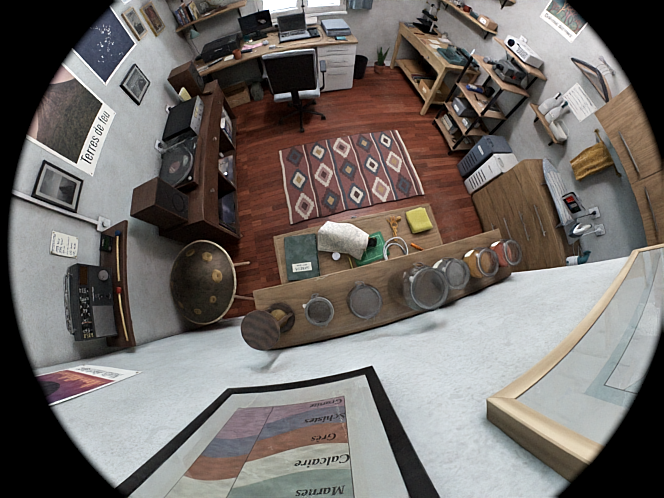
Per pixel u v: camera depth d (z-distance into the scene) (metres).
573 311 0.168
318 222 1.827
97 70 0.374
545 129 1.048
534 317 0.221
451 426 0.111
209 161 1.233
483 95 1.434
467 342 0.252
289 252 0.941
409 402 0.165
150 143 0.981
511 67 0.911
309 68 1.240
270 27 1.454
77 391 0.132
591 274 0.223
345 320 0.493
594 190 0.773
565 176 1.012
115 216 0.692
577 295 0.196
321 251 0.970
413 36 1.545
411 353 0.286
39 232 0.246
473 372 0.174
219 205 1.661
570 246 0.975
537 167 1.093
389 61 2.286
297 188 1.882
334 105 2.128
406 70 2.126
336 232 0.892
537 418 0.061
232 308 1.646
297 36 1.427
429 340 0.314
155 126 1.016
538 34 0.620
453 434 0.101
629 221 0.518
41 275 0.242
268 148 1.975
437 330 0.348
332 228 0.902
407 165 1.977
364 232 0.915
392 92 2.224
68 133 0.332
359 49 2.041
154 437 0.109
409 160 1.988
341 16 1.509
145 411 0.155
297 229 1.808
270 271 1.727
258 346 0.326
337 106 2.125
